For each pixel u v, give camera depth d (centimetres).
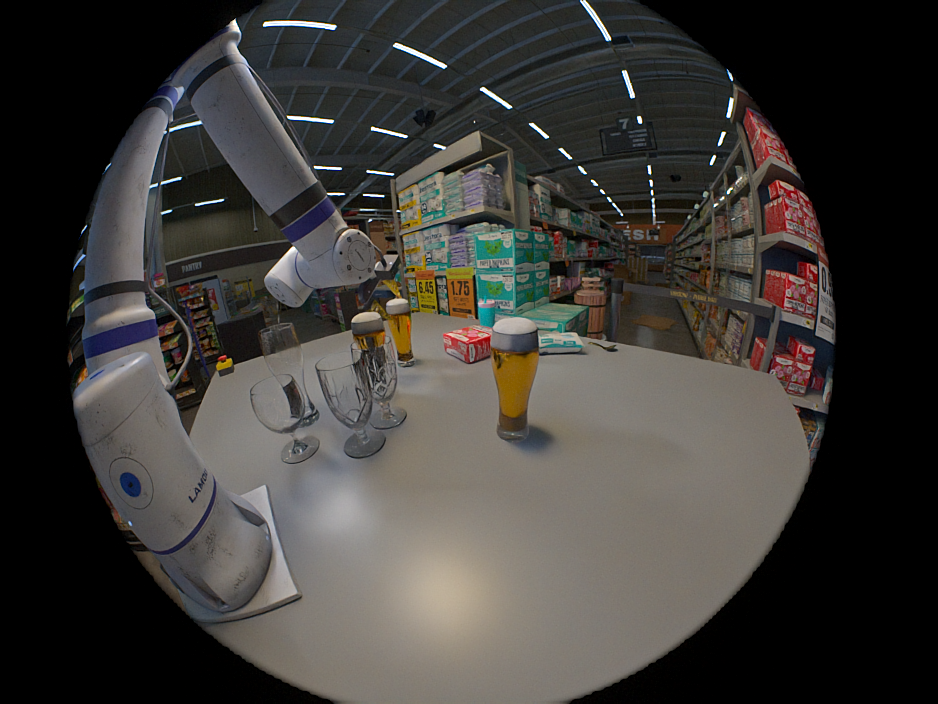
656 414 39.4
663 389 46.8
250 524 18.9
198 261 645.6
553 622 12.6
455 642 12.1
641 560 15.9
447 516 27.4
